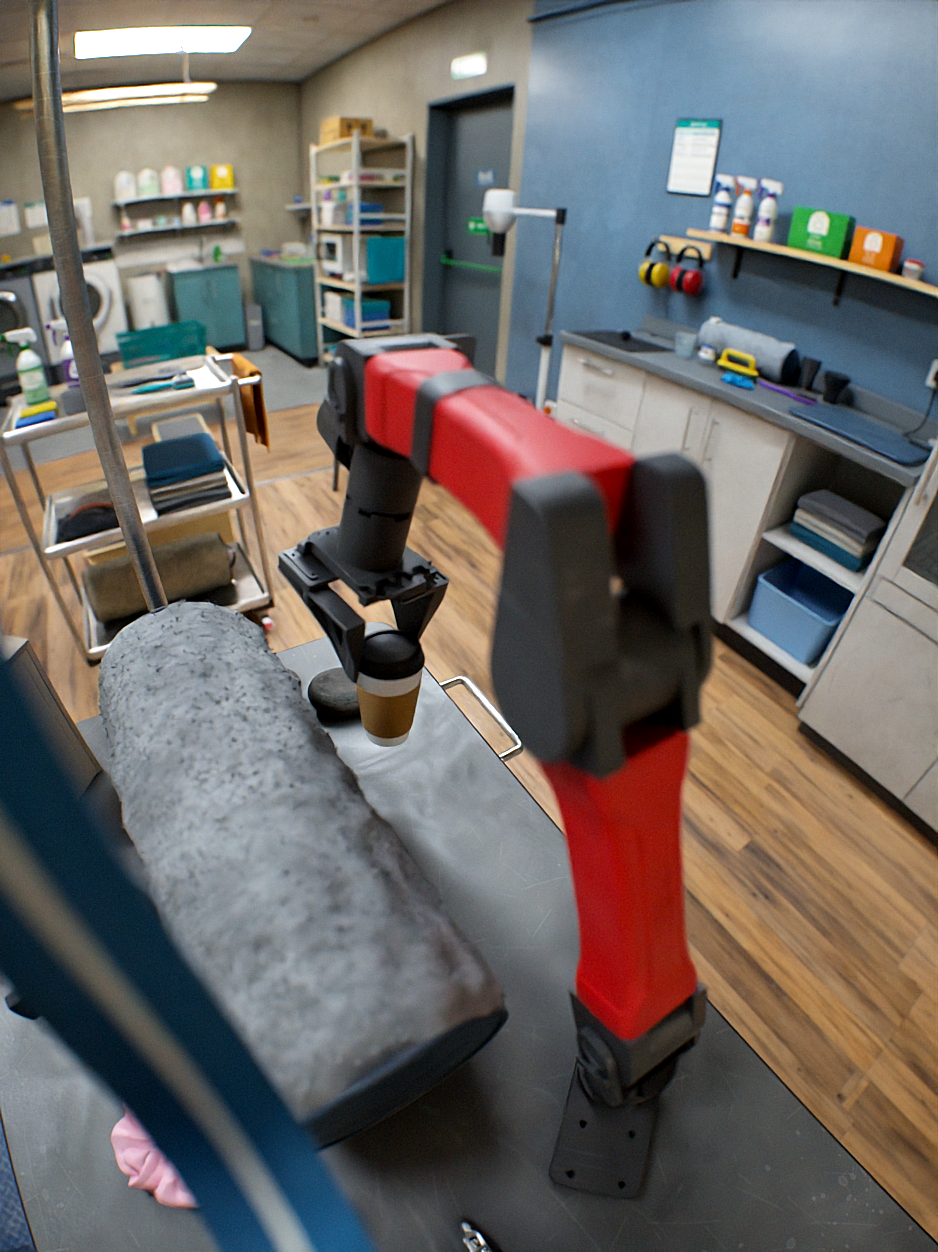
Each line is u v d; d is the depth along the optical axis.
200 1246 0.263
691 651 0.253
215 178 4.348
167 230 4.519
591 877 0.288
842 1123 0.845
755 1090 0.378
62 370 4.165
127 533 0.570
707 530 0.239
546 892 0.526
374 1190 0.316
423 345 0.356
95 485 1.663
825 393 1.693
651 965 0.285
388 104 3.279
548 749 0.242
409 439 0.321
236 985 0.288
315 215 3.901
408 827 0.574
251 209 4.834
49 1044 0.356
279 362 4.874
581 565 0.207
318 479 2.919
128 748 0.421
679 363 1.863
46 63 0.280
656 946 0.283
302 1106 0.245
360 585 0.443
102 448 0.506
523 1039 0.417
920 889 1.272
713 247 1.926
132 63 2.974
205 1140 0.129
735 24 1.403
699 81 1.633
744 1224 0.293
